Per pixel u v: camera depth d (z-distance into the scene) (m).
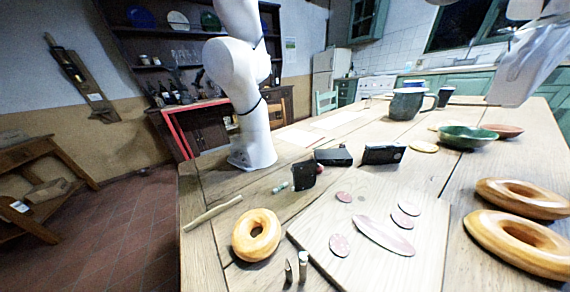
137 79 1.619
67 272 0.973
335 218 0.282
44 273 0.985
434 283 0.185
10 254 1.149
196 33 1.756
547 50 0.175
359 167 0.447
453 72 1.593
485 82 1.460
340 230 0.260
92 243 1.151
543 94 1.248
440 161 0.426
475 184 0.337
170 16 1.680
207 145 2.082
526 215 0.252
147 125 1.954
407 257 0.213
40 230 1.104
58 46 1.326
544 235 0.205
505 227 0.227
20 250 1.171
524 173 0.349
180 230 0.319
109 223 1.317
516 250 0.194
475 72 1.495
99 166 1.827
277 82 2.637
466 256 0.219
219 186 0.443
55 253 1.110
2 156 1.056
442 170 0.391
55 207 1.283
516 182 0.288
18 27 1.229
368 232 0.248
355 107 1.128
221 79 0.322
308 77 3.290
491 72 1.411
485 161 0.403
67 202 1.678
